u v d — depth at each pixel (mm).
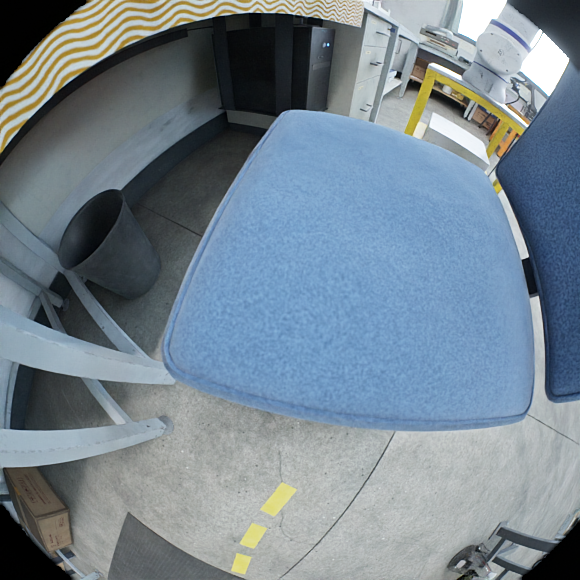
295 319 164
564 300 130
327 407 156
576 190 90
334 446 518
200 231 752
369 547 366
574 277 115
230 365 158
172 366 163
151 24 50
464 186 236
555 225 145
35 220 339
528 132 153
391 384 153
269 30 334
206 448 499
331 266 184
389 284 182
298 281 176
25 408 390
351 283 178
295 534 399
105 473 405
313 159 254
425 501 429
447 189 234
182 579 233
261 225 199
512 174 220
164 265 698
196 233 752
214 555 334
